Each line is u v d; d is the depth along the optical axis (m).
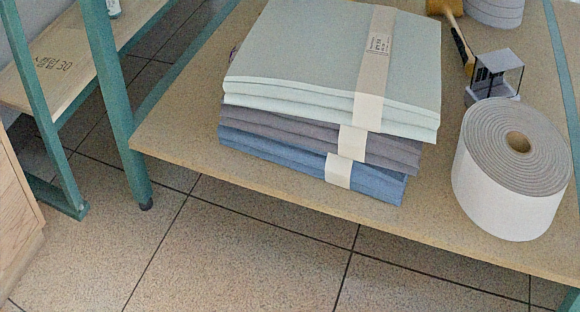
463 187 0.794
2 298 0.911
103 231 1.065
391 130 0.747
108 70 0.856
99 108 1.389
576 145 0.905
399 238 1.026
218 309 0.926
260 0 1.359
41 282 0.964
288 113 0.795
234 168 0.898
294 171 0.887
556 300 0.881
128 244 1.039
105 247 1.033
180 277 0.978
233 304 0.933
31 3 1.196
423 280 0.949
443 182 0.852
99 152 1.253
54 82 1.027
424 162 0.889
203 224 1.074
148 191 1.084
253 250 1.021
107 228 1.071
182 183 1.162
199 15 1.747
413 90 0.745
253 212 1.093
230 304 0.933
